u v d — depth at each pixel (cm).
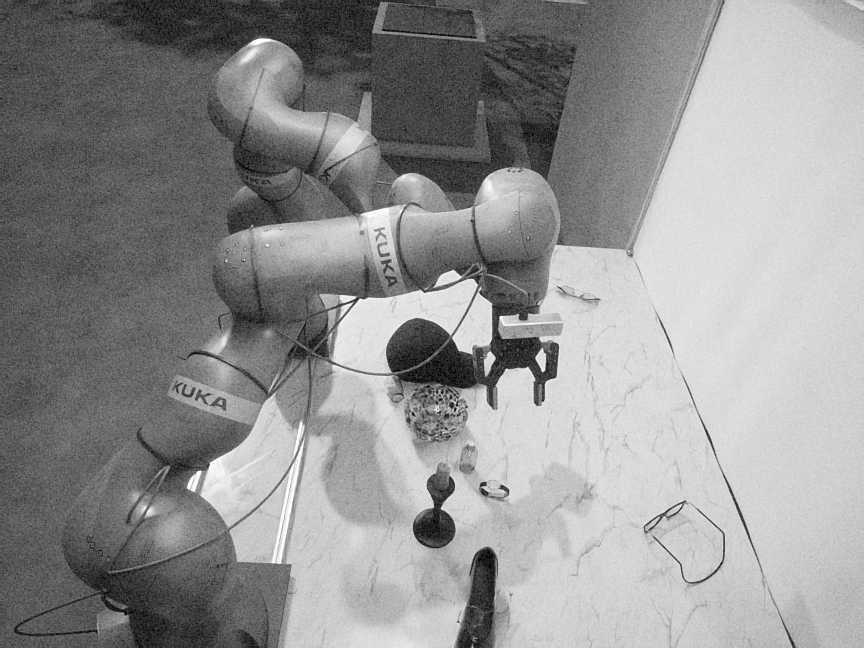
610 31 289.3
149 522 78.6
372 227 86.5
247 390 86.1
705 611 122.0
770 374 131.9
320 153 109.9
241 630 101.8
